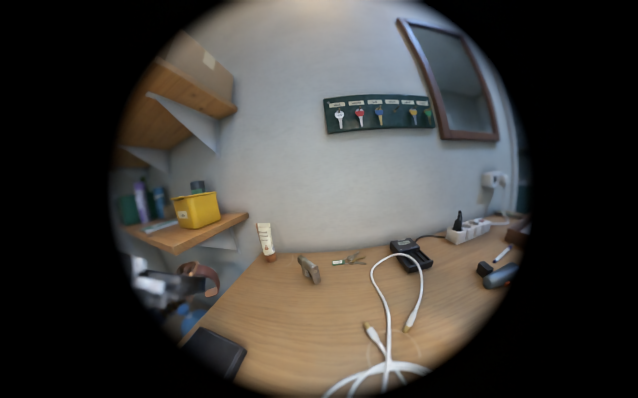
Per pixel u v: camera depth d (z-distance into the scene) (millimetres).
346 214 374
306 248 402
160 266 553
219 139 391
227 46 334
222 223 288
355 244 383
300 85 338
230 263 459
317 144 358
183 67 142
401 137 328
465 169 307
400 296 170
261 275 281
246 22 306
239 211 414
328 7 267
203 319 125
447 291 137
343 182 363
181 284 61
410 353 72
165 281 57
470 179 308
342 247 388
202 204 265
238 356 76
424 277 191
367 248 361
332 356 93
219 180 410
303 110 349
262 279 266
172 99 183
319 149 359
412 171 336
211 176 413
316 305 188
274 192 389
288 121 358
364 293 200
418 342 81
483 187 300
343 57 309
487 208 305
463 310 90
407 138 326
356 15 265
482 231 223
